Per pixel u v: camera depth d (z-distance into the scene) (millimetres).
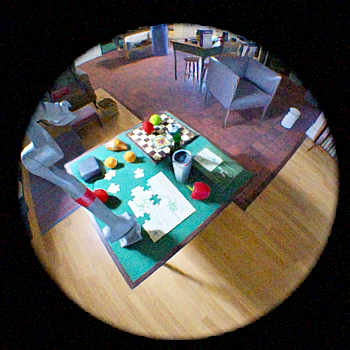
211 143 850
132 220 509
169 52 3828
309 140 1861
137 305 990
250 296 998
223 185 657
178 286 1062
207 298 1011
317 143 1578
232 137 1874
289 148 1774
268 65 3446
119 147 811
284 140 1849
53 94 1710
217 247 1207
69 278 1068
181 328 899
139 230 591
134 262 540
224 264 1136
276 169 1601
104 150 842
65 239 1244
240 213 1354
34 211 1384
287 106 2300
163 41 3315
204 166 714
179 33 4474
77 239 1248
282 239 1212
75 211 1390
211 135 1898
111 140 815
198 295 1025
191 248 1209
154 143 835
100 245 1225
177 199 668
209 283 1067
